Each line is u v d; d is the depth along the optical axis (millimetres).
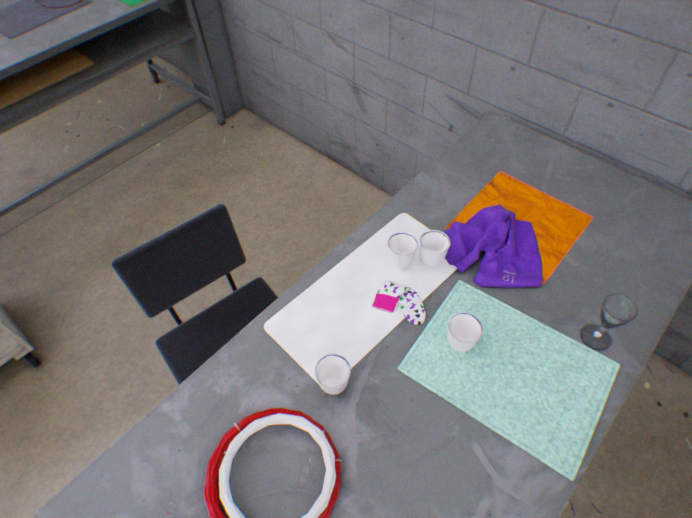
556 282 1280
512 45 1631
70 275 2394
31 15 2266
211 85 2854
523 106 1748
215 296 2294
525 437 1037
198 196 2703
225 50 2840
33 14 2271
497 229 1361
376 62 2113
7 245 2525
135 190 2747
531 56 1609
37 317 2252
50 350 2146
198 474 1015
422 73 1974
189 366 1575
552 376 1118
